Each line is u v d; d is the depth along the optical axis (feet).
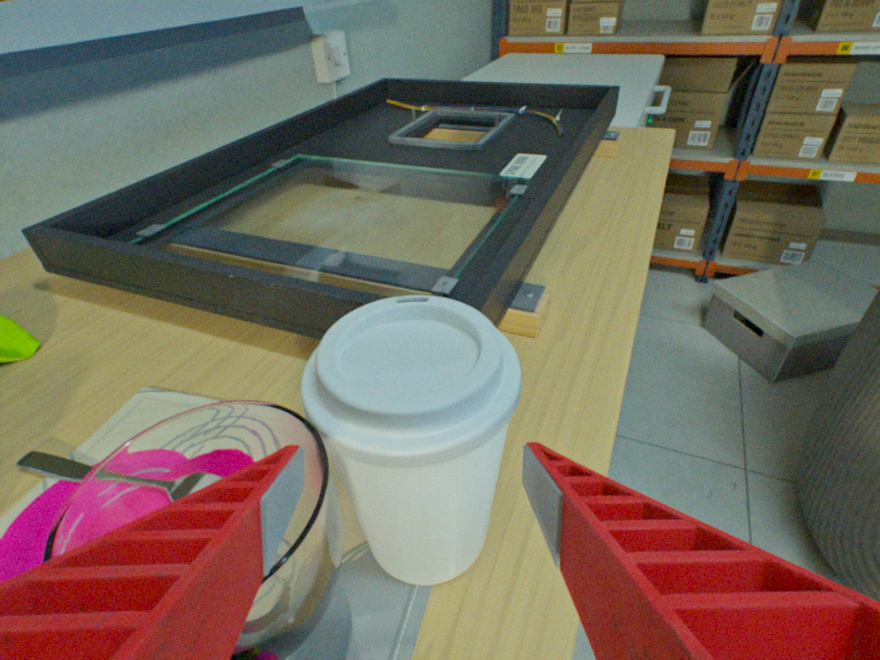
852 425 3.265
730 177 6.040
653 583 0.290
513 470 1.035
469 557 0.840
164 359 1.384
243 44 2.815
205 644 0.280
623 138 2.758
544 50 6.050
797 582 0.278
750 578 0.293
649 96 4.171
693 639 0.221
